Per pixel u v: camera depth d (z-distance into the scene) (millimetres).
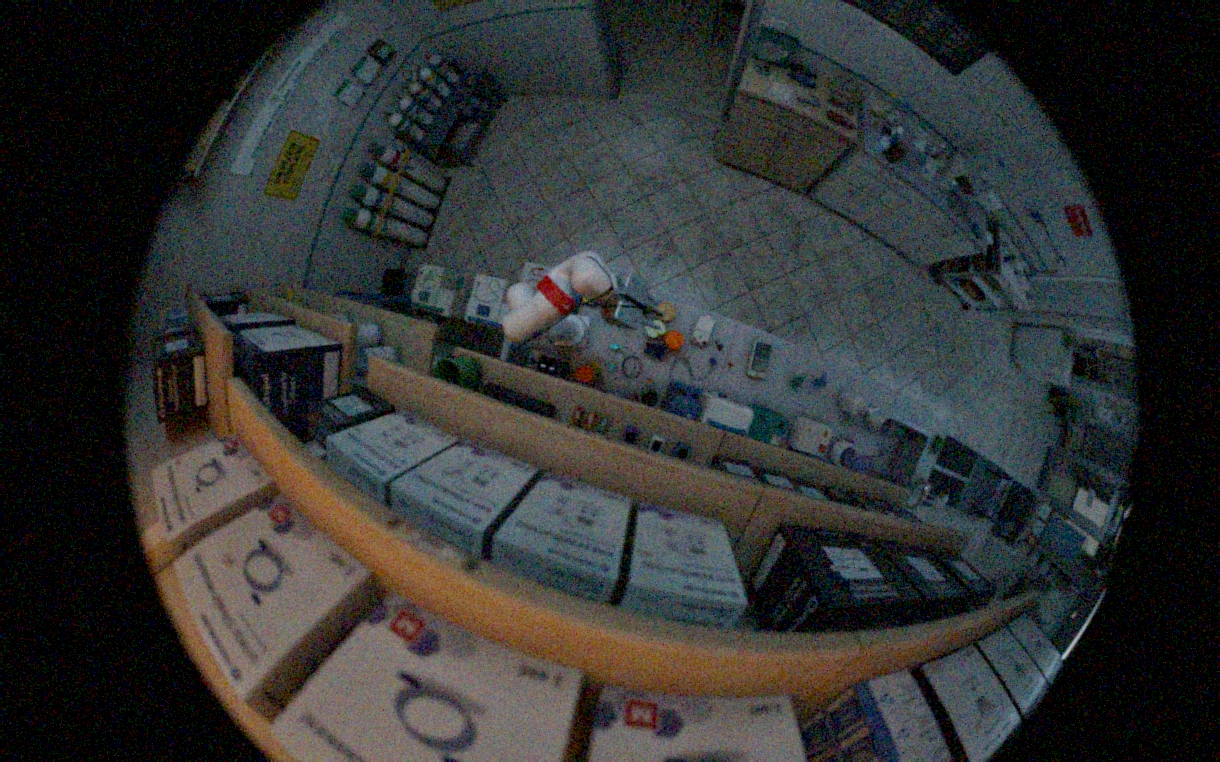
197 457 98
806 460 818
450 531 325
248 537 109
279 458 172
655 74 1630
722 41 1441
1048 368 1096
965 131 482
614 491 511
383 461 359
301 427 458
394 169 1407
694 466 502
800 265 1912
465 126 1708
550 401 844
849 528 493
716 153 1785
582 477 511
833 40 525
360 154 1087
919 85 453
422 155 1629
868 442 1239
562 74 1440
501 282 1530
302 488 172
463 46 958
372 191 1293
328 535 179
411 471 365
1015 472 1956
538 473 517
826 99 877
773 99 929
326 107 561
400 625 153
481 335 2209
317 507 173
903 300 1853
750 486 491
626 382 1282
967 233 931
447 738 85
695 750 122
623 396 1294
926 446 1206
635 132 1793
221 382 206
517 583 179
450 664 142
